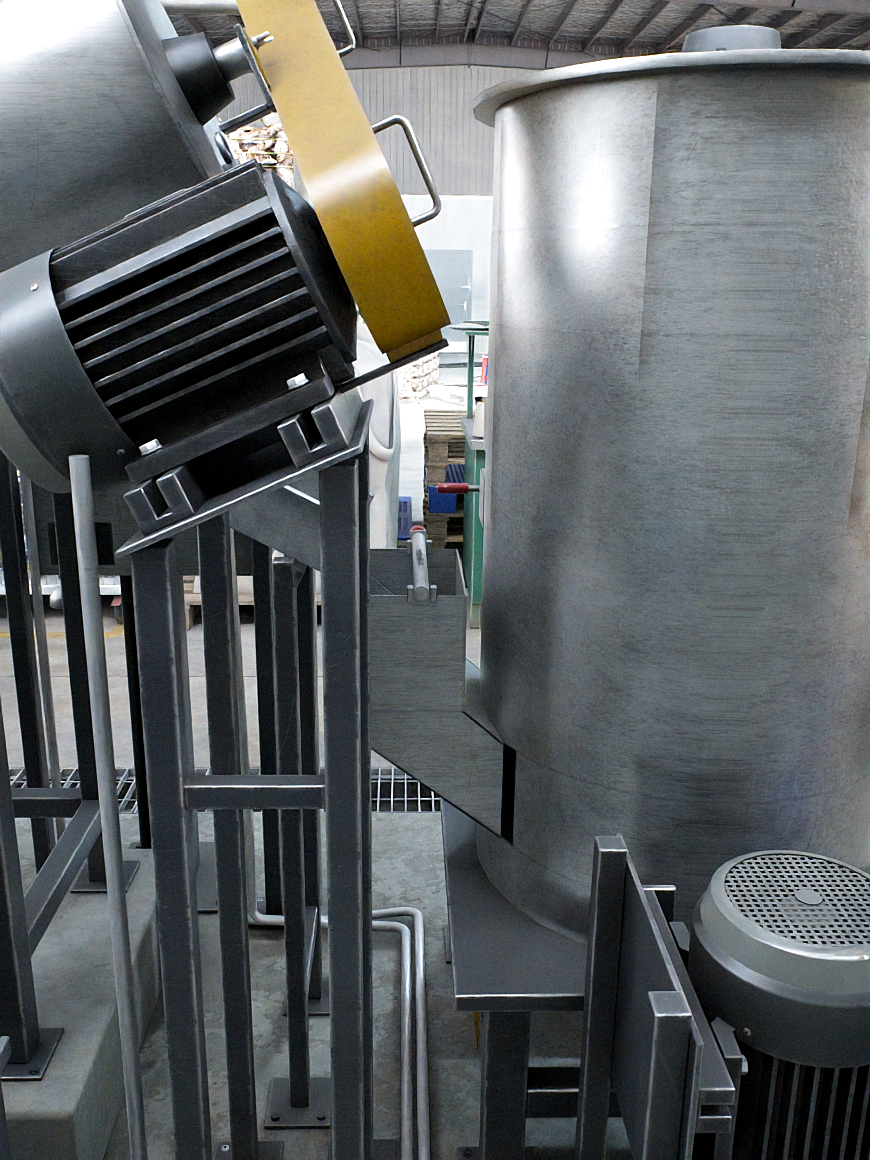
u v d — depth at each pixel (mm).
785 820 1562
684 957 1363
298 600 1946
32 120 1370
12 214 1424
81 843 2006
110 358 1084
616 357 1415
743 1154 1278
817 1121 1228
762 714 1502
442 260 21743
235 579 2198
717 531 1426
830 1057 1170
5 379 1078
